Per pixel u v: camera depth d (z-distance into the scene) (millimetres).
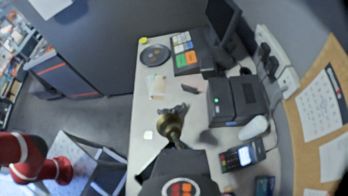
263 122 270
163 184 75
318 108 127
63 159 699
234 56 575
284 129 301
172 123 302
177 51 661
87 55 1052
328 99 89
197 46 610
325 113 97
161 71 688
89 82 1508
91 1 652
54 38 886
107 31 846
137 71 744
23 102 2652
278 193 204
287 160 242
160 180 81
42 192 955
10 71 2833
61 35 866
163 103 595
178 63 622
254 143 320
